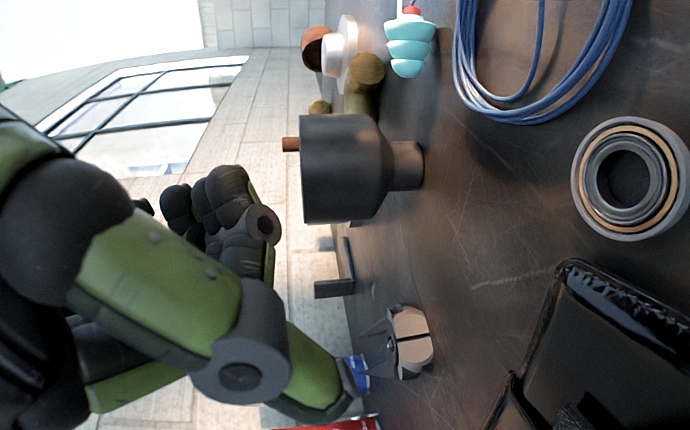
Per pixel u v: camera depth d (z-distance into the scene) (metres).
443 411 0.155
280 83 1.708
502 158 0.104
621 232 0.054
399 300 0.239
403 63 0.143
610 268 0.059
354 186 0.151
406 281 0.220
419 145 0.182
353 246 0.445
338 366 0.054
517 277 0.098
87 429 0.332
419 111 0.176
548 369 0.065
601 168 0.057
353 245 0.444
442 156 0.153
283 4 2.398
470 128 0.123
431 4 0.141
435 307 0.170
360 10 0.297
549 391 0.063
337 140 0.148
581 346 0.055
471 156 0.125
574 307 0.058
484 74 0.107
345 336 0.549
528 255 0.092
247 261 0.069
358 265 0.414
